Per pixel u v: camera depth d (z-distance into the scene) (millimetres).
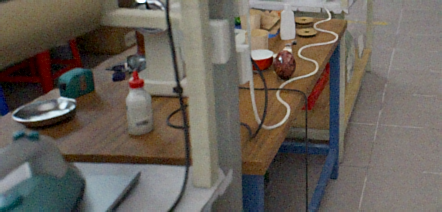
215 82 923
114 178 857
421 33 4437
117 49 3707
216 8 880
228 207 1000
